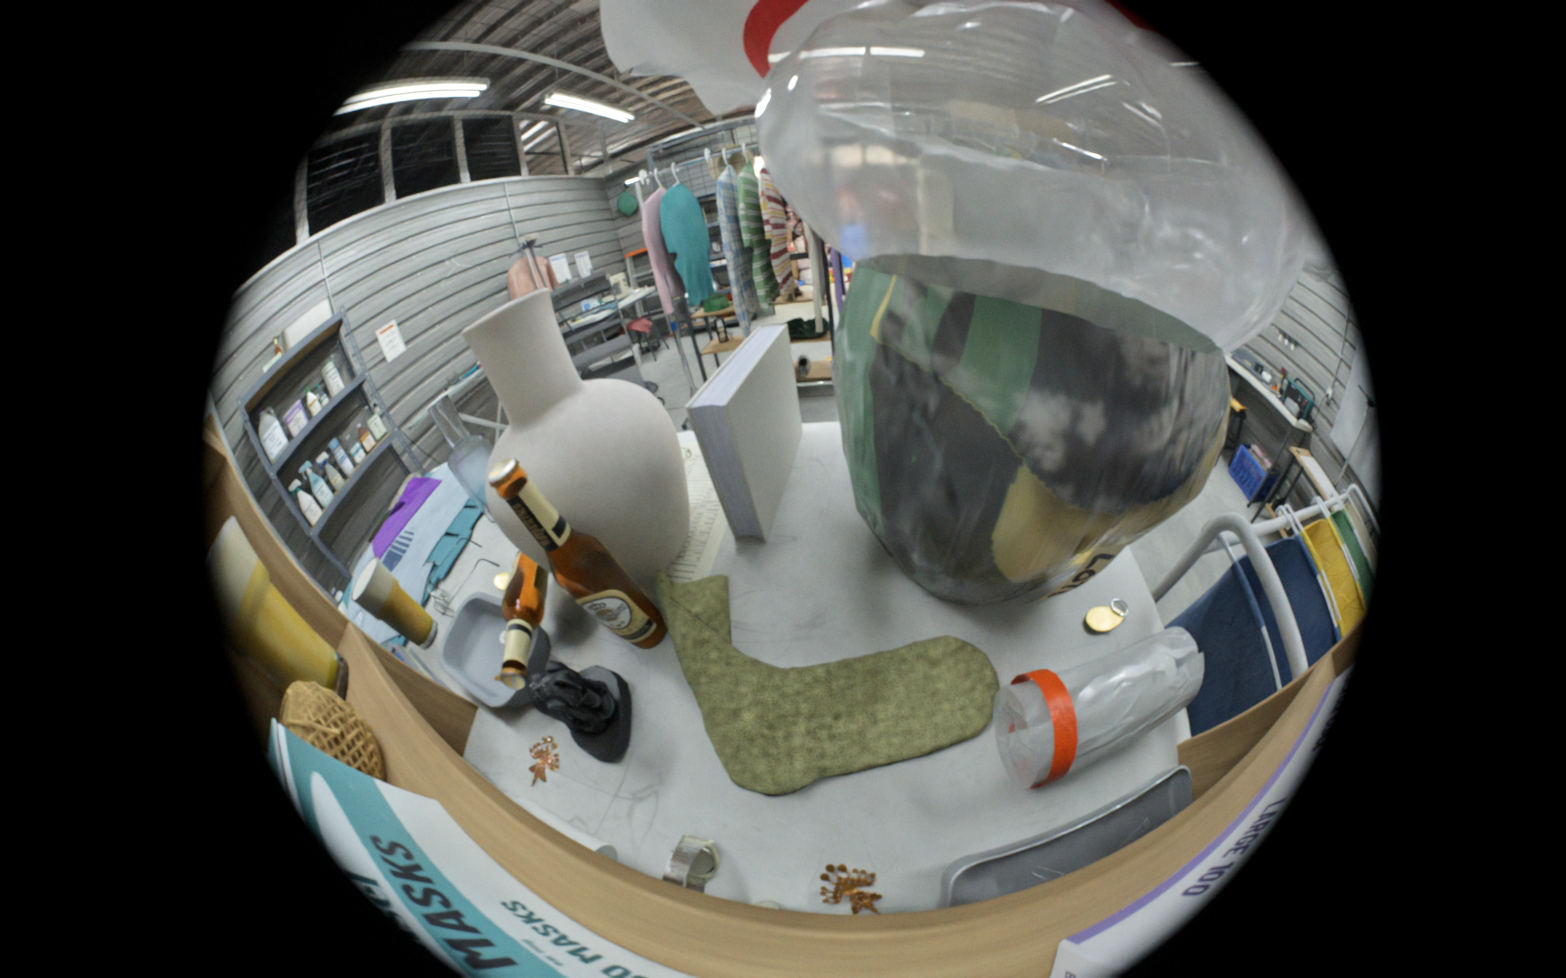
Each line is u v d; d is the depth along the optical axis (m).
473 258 1.463
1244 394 0.906
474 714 0.228
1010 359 0.133
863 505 0.263
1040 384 0.127
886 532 0.246
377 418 0.889
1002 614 0.279
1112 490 0.128
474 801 0.051
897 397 0.185
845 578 0.343
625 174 2.643
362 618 0.302
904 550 0.258
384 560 0.440
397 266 0.828
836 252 1.128
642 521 0.295
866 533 0.382
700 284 1.473
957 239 0.106
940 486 0.188
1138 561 0.922
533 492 0.181
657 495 0.304
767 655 0.292
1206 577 0.718
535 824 0.056
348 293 0.520
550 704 0.184
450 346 1.498
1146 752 0.124
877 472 0.219
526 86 0.748
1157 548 0.925
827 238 0.171
